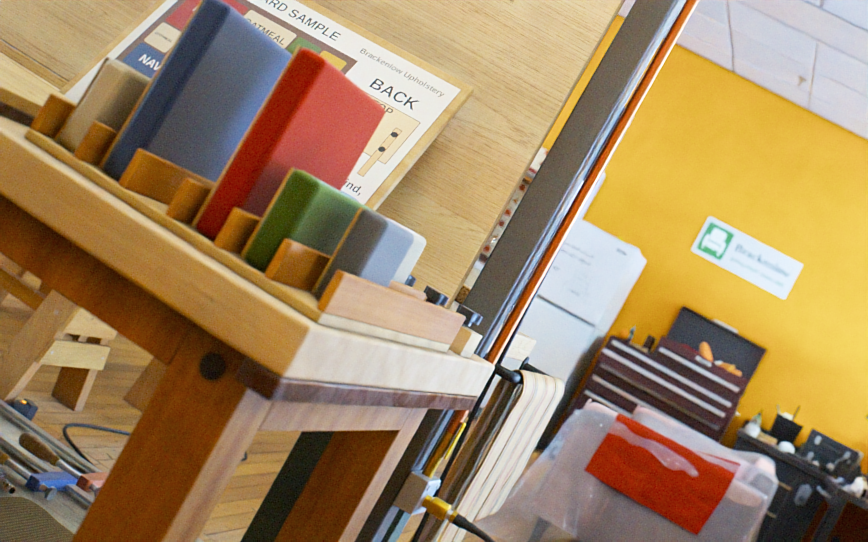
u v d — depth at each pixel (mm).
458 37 1655
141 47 1543
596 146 1647
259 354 890
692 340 8475
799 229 8666
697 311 8562
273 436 4234
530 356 7905
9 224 979
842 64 7460
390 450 1399
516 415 1824
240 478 3473
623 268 8016
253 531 1532
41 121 986
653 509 4773
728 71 8987
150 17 1575
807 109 8881
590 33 1645
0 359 2863
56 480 1907
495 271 1592
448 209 1596
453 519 1531
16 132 988
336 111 1057
